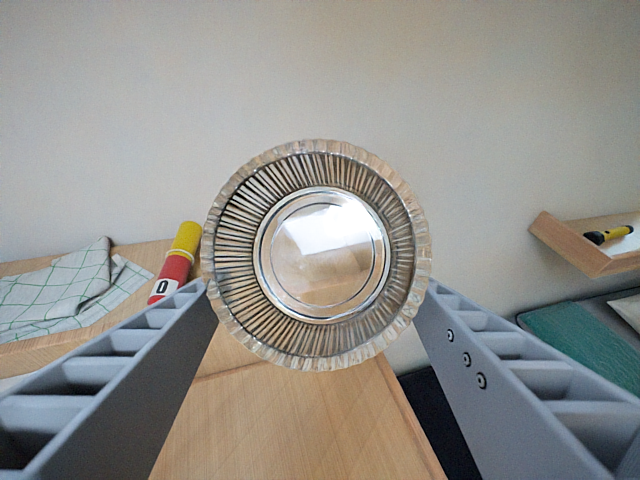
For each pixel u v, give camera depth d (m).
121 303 0.368
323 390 0.408
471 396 0.067
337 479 0.335
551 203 0.702
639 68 0.575
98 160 0.397
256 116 0.426
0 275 0.391
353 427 0.376
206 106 0.403
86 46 0.340
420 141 0.519
